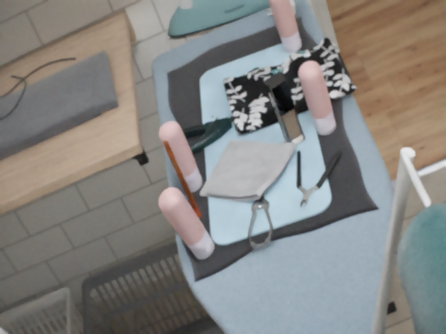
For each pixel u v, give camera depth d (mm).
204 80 1647
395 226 751
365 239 1216
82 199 2271
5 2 1892
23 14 1919
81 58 1861
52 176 1581
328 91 1458
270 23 1718
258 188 1334
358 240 1220
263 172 1383
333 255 1217
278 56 1614
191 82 1665
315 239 1252
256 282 1234
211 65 1683
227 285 1251
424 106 2721
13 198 1581
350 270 1186
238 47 1694
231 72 1633
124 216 2331
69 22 1955
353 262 1194
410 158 705
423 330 620
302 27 1663
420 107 2724
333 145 1383
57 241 2342
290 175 1364
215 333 1976
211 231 1338
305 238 1261
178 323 2443
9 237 2303
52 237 2330
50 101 1737
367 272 1172
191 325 2415
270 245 1277
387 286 796
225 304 1226
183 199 1243
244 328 1181
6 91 1886
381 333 838
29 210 2260
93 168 1573
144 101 2123
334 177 1329
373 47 3046
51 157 1628
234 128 1504
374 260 1182
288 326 1155
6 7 1900
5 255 2339
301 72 1339
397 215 743
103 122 1646
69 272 2419
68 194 2252
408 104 2756
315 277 1200
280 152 1398
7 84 1908
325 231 1256
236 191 1370
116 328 2517
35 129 1682
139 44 2024
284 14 1549
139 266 2258
